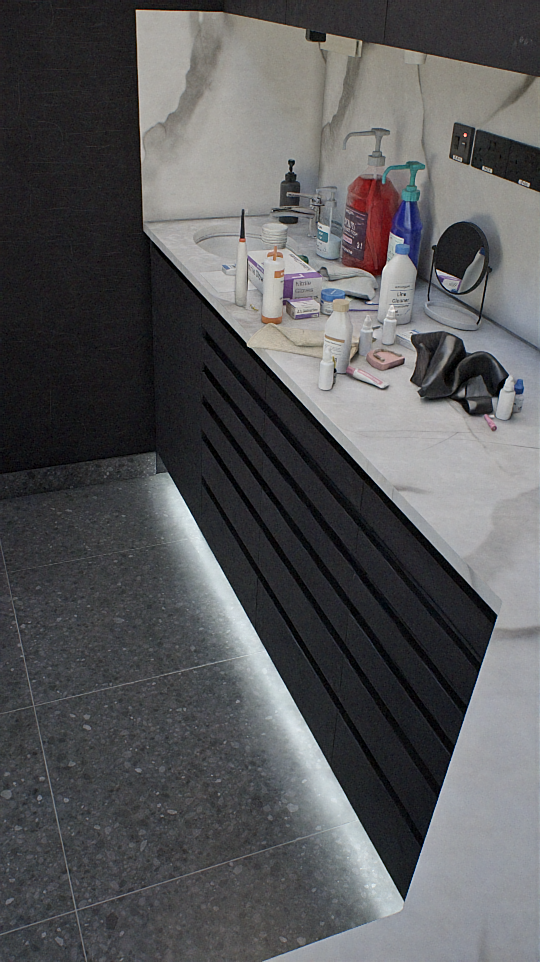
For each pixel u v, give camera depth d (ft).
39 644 8.023
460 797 2.947
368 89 8.223
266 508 6.967
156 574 9.003
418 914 2.577
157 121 8.629
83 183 8.694
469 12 4.794
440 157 7.277
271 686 7.683
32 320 9.203
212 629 8.302
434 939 2.513
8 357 9.310
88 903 5.860
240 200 9.352
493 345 6.519
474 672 4.323
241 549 7.820
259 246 9.235
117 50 8.202
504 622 3.749
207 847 6.267
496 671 3.485
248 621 8.424
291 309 6.825
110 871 6.071
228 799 6.632
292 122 9.134
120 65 8.277
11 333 9.190
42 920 5.746
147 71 8.364
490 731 3.209
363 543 5.325
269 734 7.205
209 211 9.287
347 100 8.645
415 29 5.314
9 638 8.076
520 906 2.613
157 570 9.062
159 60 8.354
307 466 5.995
